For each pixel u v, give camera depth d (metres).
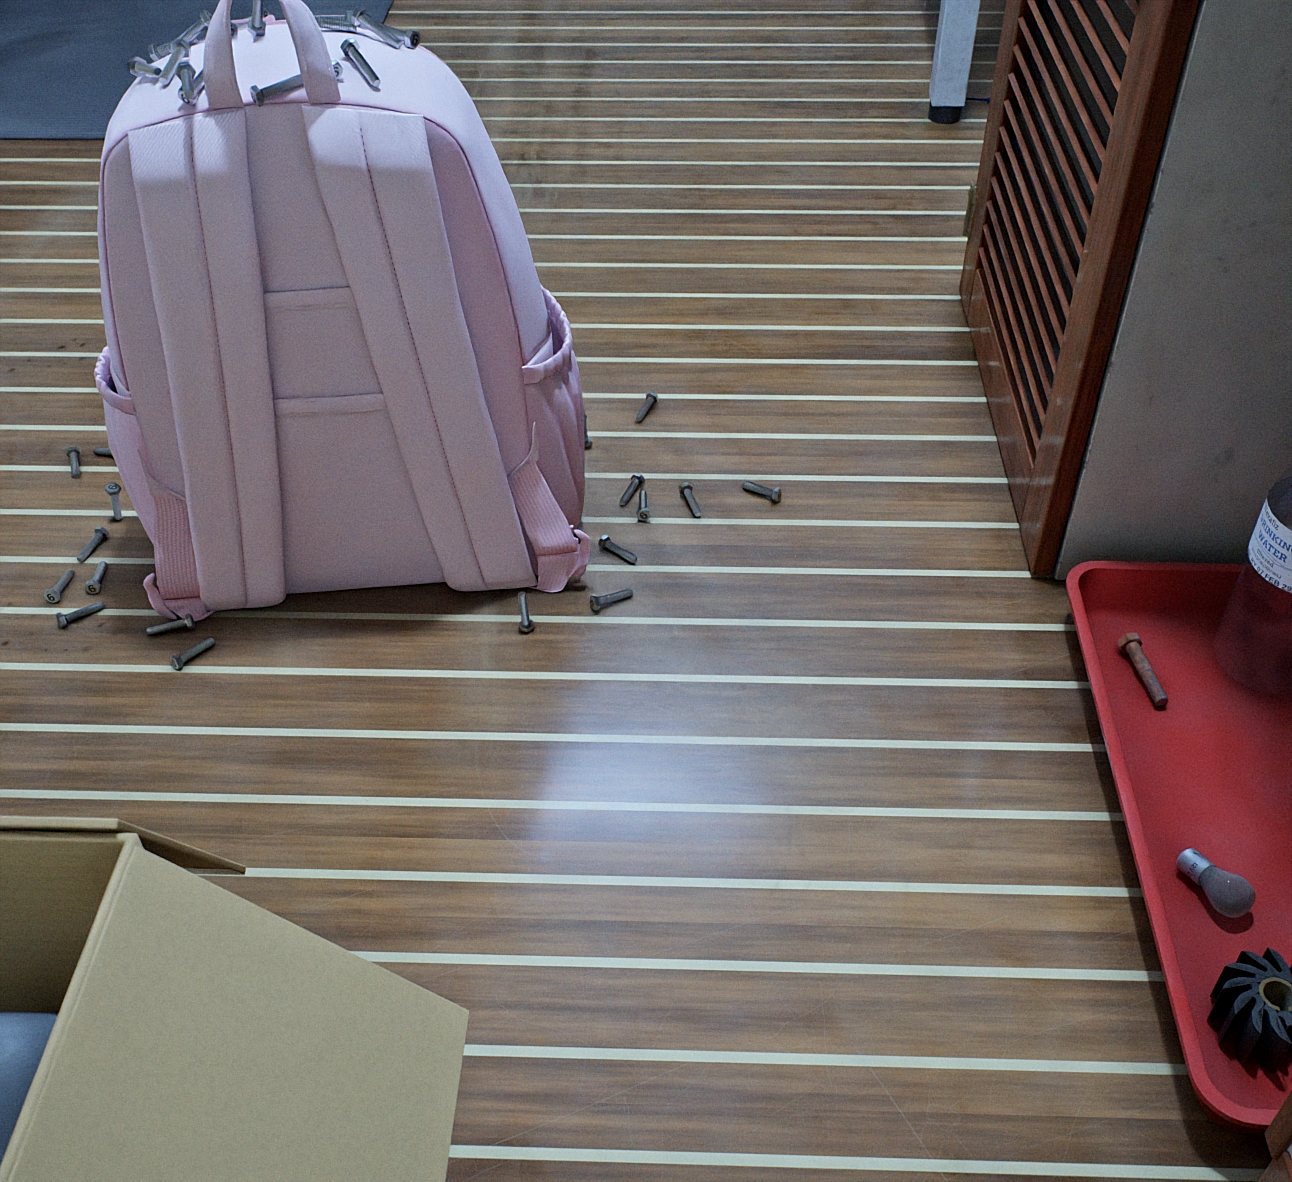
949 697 0.925
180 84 0.775
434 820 0.854
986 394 1.175
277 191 0.793
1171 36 0.742
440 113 0.785
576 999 0.762
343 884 0.820
